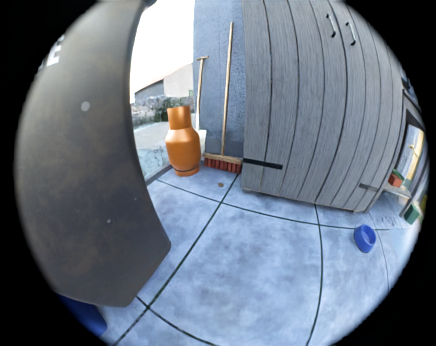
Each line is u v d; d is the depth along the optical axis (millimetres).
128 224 197
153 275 292
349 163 342
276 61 307
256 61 337
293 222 499
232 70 785
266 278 295
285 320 130
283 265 327
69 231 65
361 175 321
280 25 198
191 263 362
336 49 147
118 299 113
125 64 105
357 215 406
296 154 457
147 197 251
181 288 268
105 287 95
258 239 449
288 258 348
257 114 453
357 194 360
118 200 172
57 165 55
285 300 201
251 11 190
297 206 585
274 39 252
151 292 228
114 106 125
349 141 308
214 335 116
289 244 402
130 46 91
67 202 71
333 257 277
